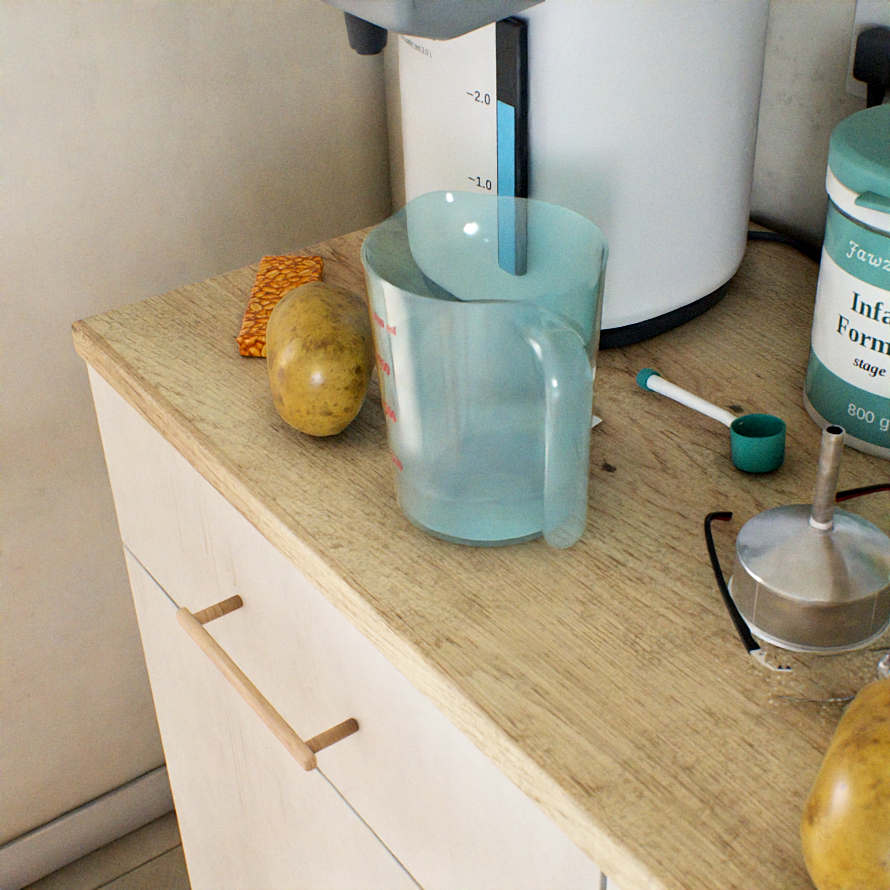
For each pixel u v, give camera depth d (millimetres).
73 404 1361
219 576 863
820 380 787
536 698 623
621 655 645
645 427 803
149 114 1274
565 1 746
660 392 821
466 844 687
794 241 986
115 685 1551
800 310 915
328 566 705
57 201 1258
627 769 586
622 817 565
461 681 633
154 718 1608
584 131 785
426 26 696
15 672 1461
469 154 829
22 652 1455
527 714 614
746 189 884
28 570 1415
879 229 709
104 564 1468
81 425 1377
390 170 1463
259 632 836
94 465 1406
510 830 639
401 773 726
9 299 1272
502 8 717
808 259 976
